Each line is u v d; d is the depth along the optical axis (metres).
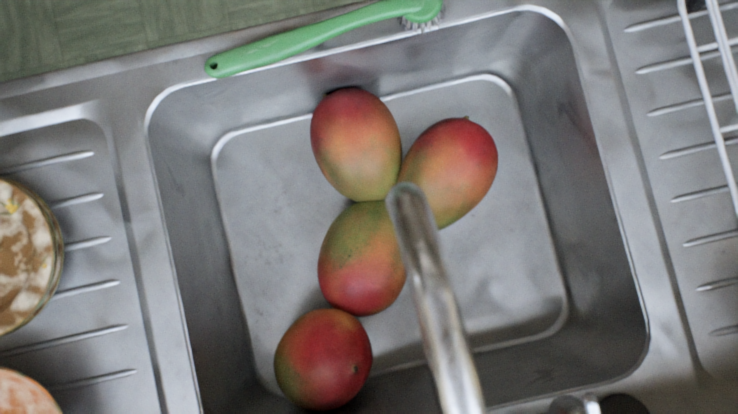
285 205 0.725
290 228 0.723
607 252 0.585
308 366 0.587
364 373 0.597
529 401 0.536
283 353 0.619
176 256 0.562
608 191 0.555
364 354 0.598
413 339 0.710
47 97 0.564
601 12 0.565
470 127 0.639
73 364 0.550
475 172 0.632
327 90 0.667
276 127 0.733
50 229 0.527
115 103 0.562
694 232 0.551
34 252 0.528
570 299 0.706
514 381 0.587
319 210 0.724
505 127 0.729
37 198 0.543
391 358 0.709
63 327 0.553
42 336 0.552
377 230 0.638
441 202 0.640
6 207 0.532
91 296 0.555
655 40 0.566
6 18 1.502
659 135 0.559
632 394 0.534
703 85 0.535
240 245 0.722
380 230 0.639
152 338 0.545
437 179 0.630
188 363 0.542
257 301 0.717
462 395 0.242
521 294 0.713
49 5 1.503
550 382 0.564
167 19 1.496
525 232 0.718
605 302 0.616
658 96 0.562
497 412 0.535
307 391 0.592
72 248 0.557
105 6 1.501
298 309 0.715
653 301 0.540
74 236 0.559
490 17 0.571
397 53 0.605
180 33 1.492
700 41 0.565
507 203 0.722
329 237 0.651
